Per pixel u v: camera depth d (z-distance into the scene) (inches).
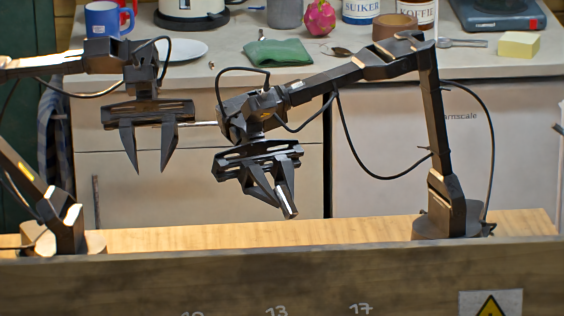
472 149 139.46
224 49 140.64
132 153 99.86
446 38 140.88
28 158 161.67
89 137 136.58
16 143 160.96
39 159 138.87
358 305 67.21
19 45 157.05
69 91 133.87
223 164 97.49
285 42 139.39
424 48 103.21
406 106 137.48
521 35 138.53
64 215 108.01
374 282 66.84
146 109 101.42
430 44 103.52
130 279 66.00
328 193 144.73
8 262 65.52
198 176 138.67
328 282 66.69
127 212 139.51
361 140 138.40
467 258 66.71
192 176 138.63
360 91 136.78
